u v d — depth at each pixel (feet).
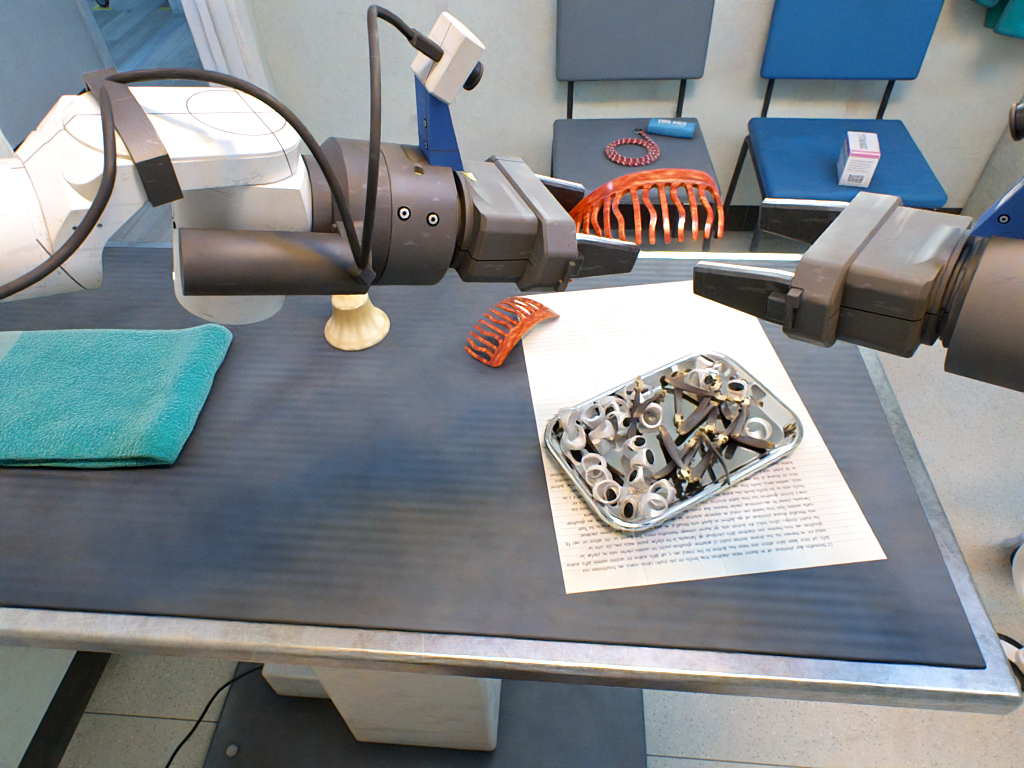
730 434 2.359
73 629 2.002
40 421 2.446
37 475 2.376
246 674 4.308
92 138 0.995
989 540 5.026
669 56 6.201
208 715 4.372
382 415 2.510
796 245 7.578
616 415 2.364
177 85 11.126
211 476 2.346
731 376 2.556
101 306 3.005
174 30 12.858
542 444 2.390
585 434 2.378
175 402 2.446
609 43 6.156
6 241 0.979
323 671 3.238
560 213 1.440
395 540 2.149
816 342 1.263
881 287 1.169
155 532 2.200
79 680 4.377
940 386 6.075
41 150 1.007
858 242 1.235
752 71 6.527
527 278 1.466
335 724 4.153
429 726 3.734
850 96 6.625
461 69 1.198
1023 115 1.001
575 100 6.866
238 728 4.157
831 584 1.998
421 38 1.157
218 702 4.425
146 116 1.021
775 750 4.119
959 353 1.143
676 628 1.924
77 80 10.231
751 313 1.335
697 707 4.301
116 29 12.992
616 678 1.876
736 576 2.026
